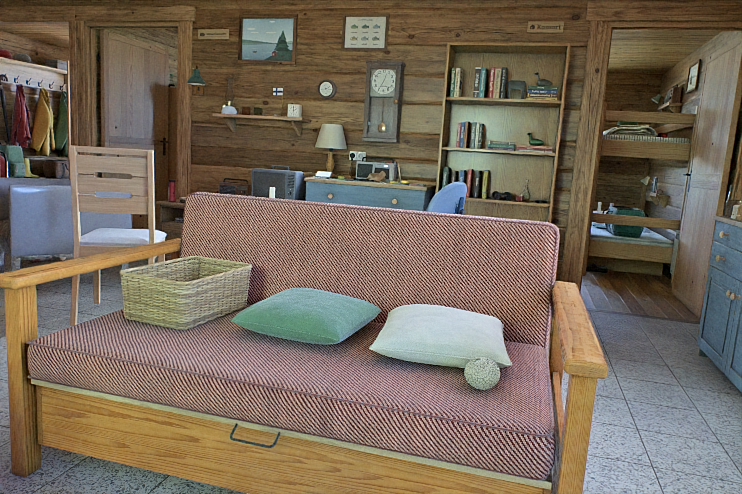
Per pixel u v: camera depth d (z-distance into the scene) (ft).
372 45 14.211
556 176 13.467
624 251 17.831
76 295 10.196
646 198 23.603
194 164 16.066
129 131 18.177
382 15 14.006
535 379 5.119
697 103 17.481
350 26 14.297
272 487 4.958
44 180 13.043
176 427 5.150
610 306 14.270
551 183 13.002
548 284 6.329
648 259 17.673
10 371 5.422
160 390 4.938
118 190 10.199
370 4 14.113
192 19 15.376
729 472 6.530
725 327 9.391
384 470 4.645
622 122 20.103
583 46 12.959
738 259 9.121
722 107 13.441
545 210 13.601
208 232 7.411
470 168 13.946
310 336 5.477
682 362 10.306
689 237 15.039
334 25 14.424
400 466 4.602
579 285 13.652
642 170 23.619
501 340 5.302
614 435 7.267
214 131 15.731
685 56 19.371
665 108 20.404
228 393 4.755
